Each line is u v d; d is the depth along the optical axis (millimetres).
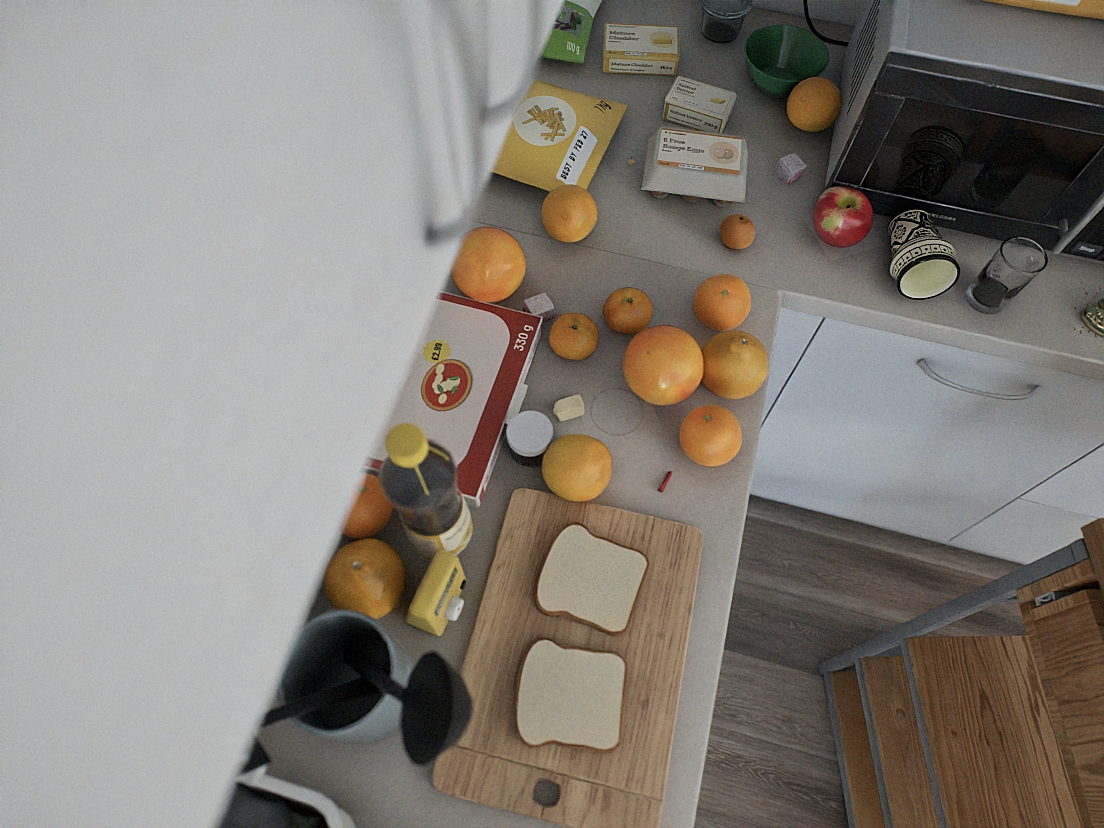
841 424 1378
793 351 1224
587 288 1071
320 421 321
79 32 156
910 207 1091
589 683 802
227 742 309
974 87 909
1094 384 1096
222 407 243
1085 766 863
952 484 1459
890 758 1394
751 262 1095
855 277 1084
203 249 214
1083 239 1057
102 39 162
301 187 258
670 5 1356
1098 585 898
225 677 292
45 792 204
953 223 1095
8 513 168
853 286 1077
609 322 1012
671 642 834
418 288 402
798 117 1168
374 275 339
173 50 183
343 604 803
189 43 188
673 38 1263
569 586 848
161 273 199
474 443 924
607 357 1019
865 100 998
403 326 394
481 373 969
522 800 762
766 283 1078
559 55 1261
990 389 1171
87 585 200
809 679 1698
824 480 1590
